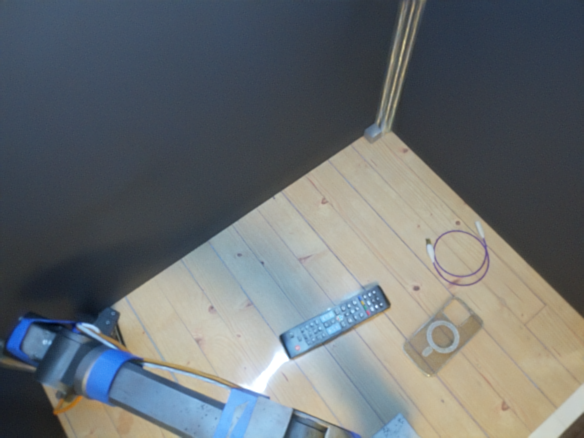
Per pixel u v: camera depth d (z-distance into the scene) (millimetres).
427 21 712
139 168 613
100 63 455
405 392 783
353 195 940
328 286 864
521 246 852
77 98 469
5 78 405
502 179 785
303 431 400
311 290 861
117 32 440
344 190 946
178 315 850
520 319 826
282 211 931
